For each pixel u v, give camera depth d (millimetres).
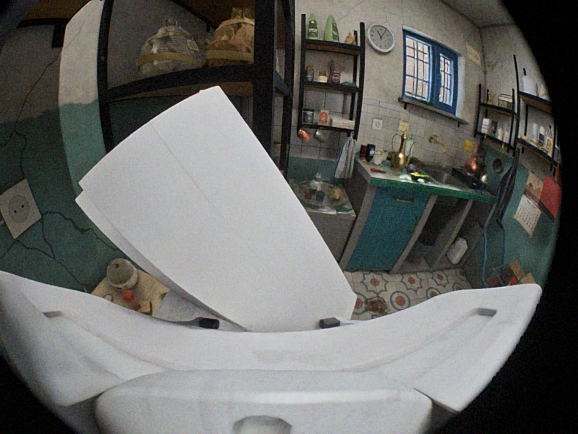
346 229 1159
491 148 760
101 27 228
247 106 1434
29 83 123
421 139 1170
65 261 248
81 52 215
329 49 1051
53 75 172
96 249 346
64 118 233
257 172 76
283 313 75
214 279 55
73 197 283
